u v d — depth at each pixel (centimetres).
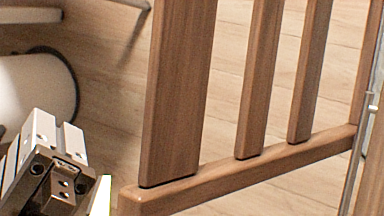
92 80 168.3
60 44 173.9
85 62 168.9
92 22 165.0
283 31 131.4
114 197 169.8
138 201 47.7
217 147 146.3
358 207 48.6
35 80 159.1
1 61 156.4
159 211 49.5
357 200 48.8
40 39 178.7
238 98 140.8
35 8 162.4
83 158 25.2
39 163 21.9
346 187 56.2
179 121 50.1
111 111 165.7
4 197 22.5
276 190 138.2
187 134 51.4
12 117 151.9
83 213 178.5
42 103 160.0
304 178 133.5
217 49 142.2
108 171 169.7
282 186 137.1
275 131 136.2
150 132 47.9
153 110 47.4
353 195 127.2
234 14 138.1
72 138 26.5
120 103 163.3
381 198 47.3
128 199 48.1
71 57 172.0
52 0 173.2
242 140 59.1
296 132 67.1
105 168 170.2
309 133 69.7
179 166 51.7
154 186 50.1
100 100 167.6
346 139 76.2
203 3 48.8
